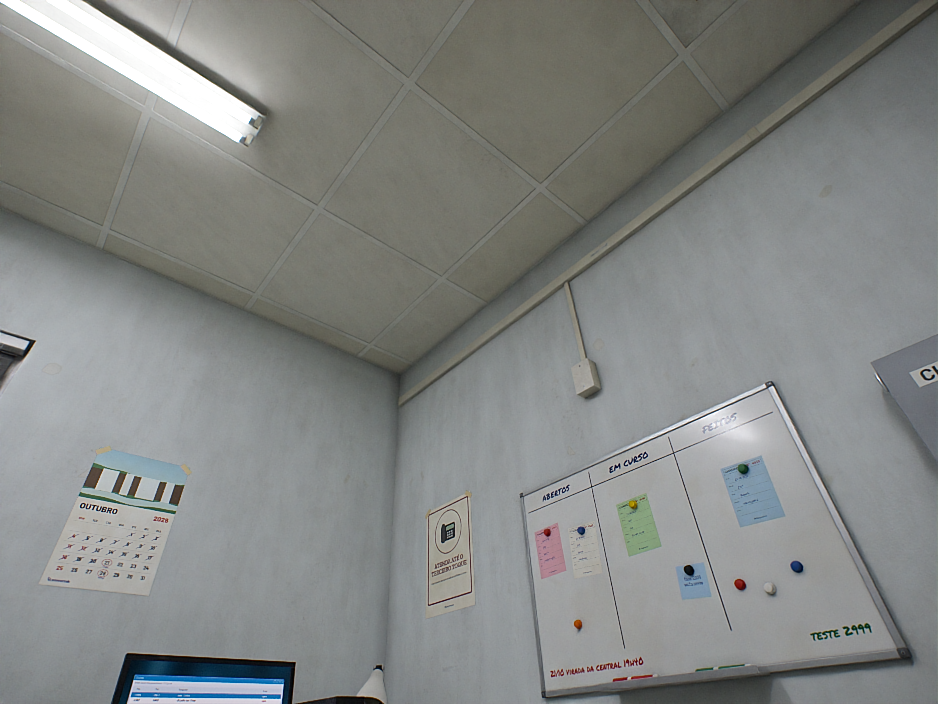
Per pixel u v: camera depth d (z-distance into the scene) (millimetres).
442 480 2205
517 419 1975
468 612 1784
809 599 1039
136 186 1885
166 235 2068
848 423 1114
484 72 1610
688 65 1614
